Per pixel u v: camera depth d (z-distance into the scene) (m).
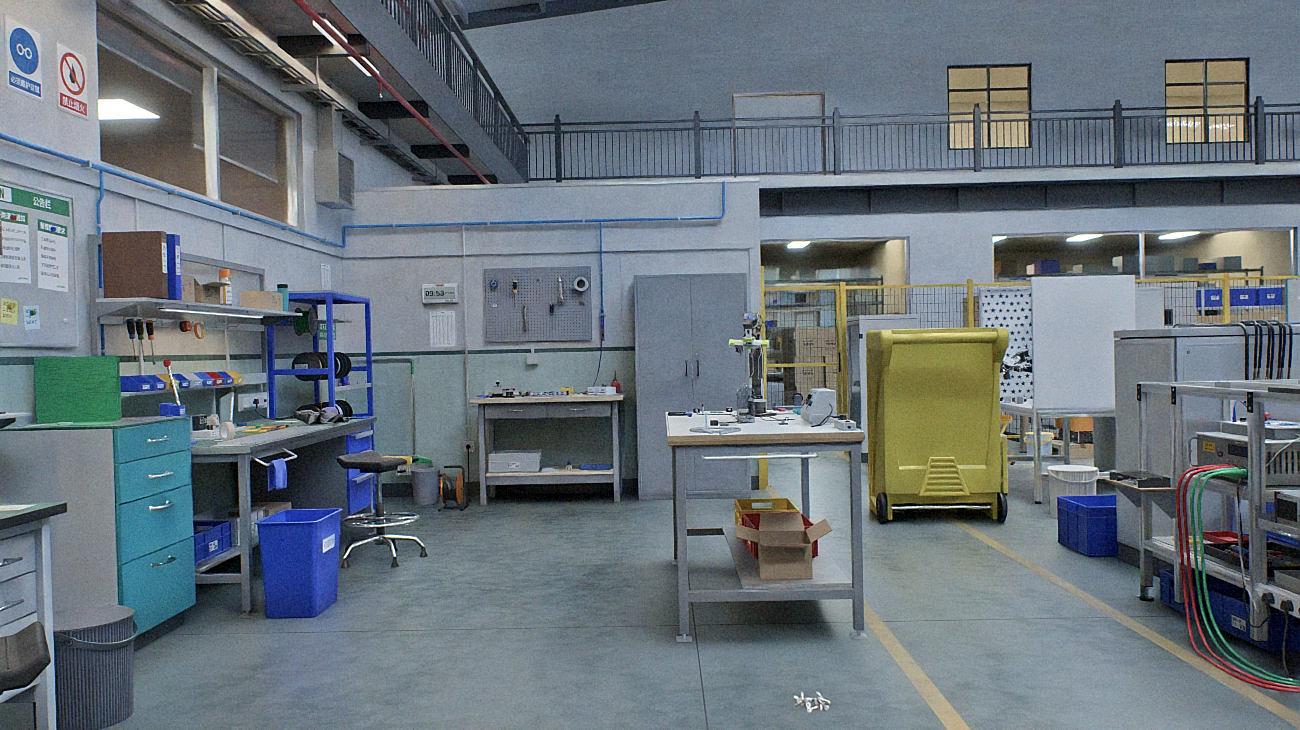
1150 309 7.553
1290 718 3.049
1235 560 3.872
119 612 3.340
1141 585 4.478
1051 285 7.117
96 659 3.173
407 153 9.504
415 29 8.898
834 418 4.379
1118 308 7.108
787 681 3.493
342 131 8.326
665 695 3.380
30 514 2.920
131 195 4.926
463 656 3.868
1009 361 7.501
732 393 7.742
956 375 6.441
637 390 7.752
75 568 3.863
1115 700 3.237
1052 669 3.556
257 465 6.012
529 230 8.213
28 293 4.104
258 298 5.996
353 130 8.463
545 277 8.194
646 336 7.744
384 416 8.257
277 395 6.784
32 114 4.182
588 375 8.226
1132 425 5.106
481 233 8.220
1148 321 7.554
